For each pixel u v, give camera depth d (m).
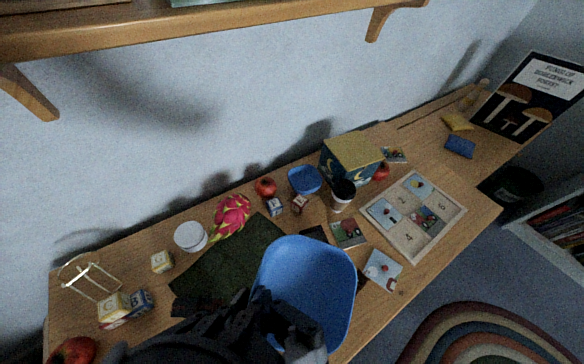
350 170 0.562
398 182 0.704
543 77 0.780
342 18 0.489
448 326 0.918
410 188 0.690
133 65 0.339
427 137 0.927
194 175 0.579
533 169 1.256
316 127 0.735
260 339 0.118
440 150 0.881
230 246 0.555
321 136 0.793
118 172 0.452
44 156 0.359
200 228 0.521
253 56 0.436
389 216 0.623
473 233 0.620
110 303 0.398
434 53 0.820
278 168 0.730
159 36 0.210
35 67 0.284
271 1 0.250
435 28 0.711
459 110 1.062
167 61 0.361
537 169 1.242
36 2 0.184
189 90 0.414
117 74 0.336
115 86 0.346
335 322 0.211
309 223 0.608
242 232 0.579
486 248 1.151
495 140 0.942
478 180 0.794
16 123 0.312
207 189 0.649
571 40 0.964
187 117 0.451
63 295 0.469
